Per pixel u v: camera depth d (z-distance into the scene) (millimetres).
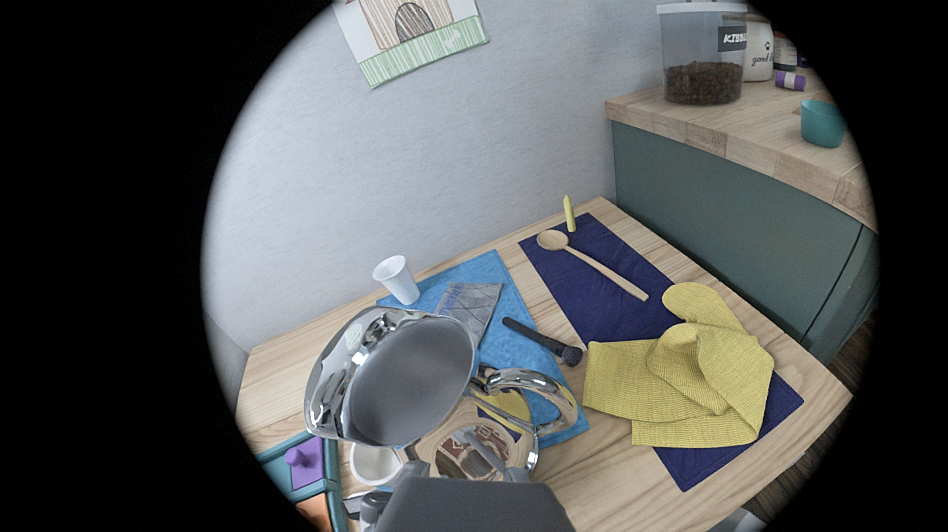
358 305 637
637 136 596
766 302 457
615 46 565
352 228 575
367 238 599
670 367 364
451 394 361
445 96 509
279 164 458
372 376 247
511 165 633
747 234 443
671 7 403
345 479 358
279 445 371
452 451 213
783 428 298
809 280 367
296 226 527
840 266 315
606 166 726
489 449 234
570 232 662
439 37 449
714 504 266
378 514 88
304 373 519
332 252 585
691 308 444
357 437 182
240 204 459
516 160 631
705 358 354
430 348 287
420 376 311
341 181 519
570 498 303
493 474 240
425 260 682
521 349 458
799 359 350
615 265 555
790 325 425
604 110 640
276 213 498
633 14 537
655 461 312
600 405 364
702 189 494
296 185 489
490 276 605
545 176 678
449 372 346
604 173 735
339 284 629
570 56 547
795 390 324
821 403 302
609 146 697
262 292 564
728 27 386
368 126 487
